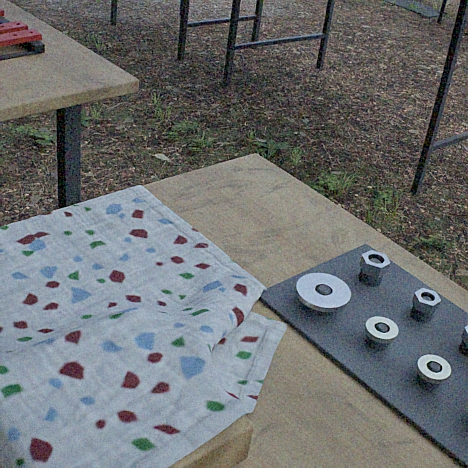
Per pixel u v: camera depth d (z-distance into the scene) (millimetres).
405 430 382
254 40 3264
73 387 341
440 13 4295
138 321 389
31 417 319
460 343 448
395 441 375
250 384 400
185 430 328
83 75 781
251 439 366
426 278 515
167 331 388
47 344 366
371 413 392
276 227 551
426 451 370
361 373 414
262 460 354
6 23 867
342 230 559
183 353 369
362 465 358
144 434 322
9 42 814
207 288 459
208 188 590
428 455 367
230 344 427
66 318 425
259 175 621
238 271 487
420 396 402
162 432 325
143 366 361
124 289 460
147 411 335
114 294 454
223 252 510
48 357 356
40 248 487
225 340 430
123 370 357
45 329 412
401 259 533
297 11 4044
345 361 422
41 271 465
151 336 381
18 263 469
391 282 499
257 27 3230
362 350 432
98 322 387
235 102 2684
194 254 502
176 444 319
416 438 378
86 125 2351
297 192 603
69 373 349
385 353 432
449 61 1956
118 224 525
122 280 468
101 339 373
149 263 488
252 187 601
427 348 440
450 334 455
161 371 359
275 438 368
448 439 374
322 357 429
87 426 321
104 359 362
